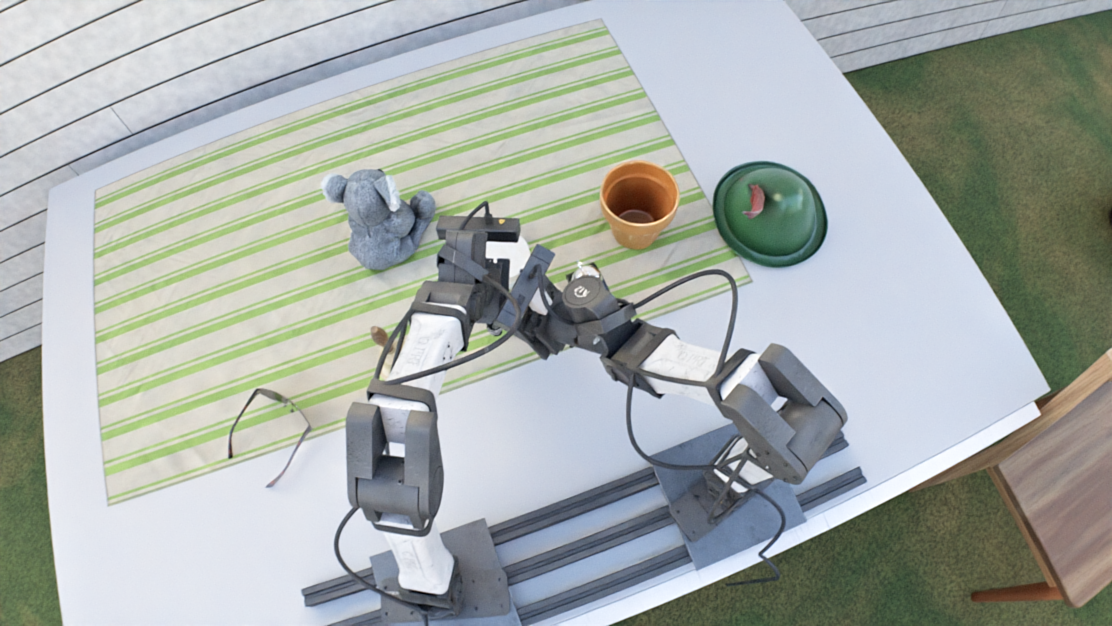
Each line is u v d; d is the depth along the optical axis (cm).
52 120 131.8
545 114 140.9
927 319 118.4
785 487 102.7
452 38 163.2
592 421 112.1
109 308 123.6
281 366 117.5
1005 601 143.6
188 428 112.5
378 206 113.8
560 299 96.4
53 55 118.6
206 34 133.2
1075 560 120.1
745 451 72.9
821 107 140.8
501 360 117.1
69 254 129.9
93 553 102.2
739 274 123.3
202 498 107.0
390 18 150.5
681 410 112.5
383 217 116.6
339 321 121.1
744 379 67.9
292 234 129.7
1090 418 133.7
